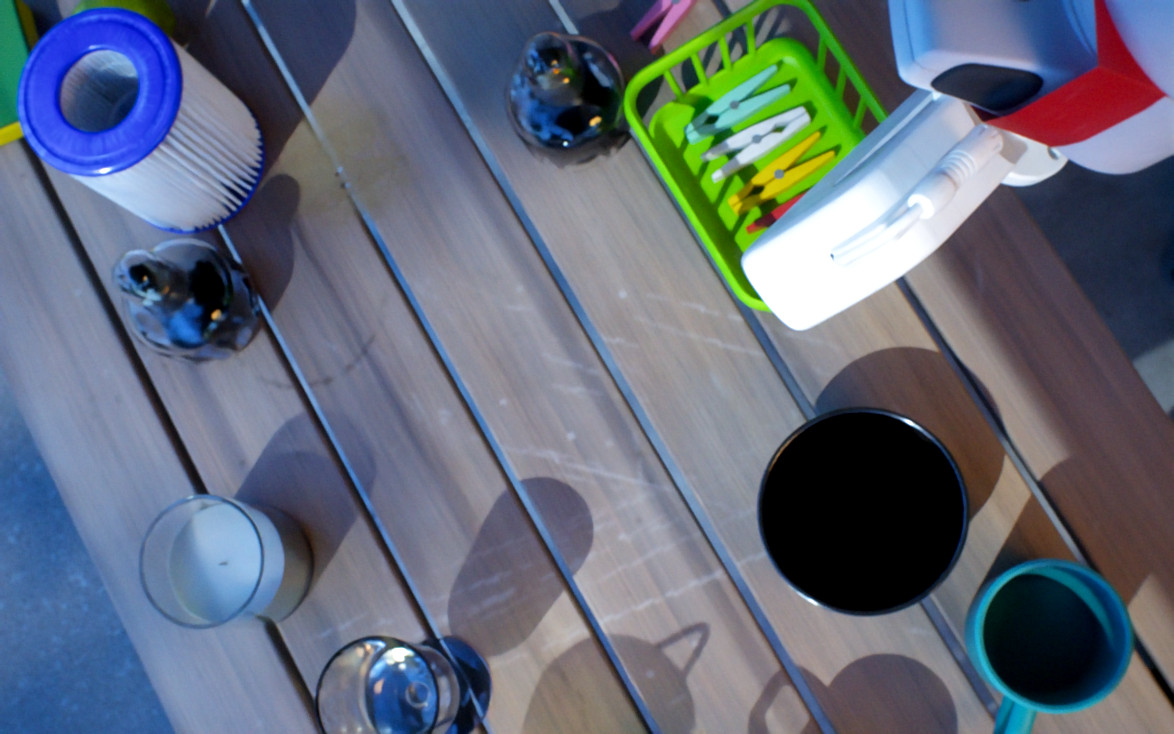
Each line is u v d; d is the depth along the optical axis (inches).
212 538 36.10
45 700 68.63
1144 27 17.11
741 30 38.75
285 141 39.78
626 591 36.34
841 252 19.21
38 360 39.96
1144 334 63.17
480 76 39.20
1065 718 34.19
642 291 37.52
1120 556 34.58
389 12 39.94
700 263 37.39
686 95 37.42
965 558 35.15
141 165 34.92
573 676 36.21
